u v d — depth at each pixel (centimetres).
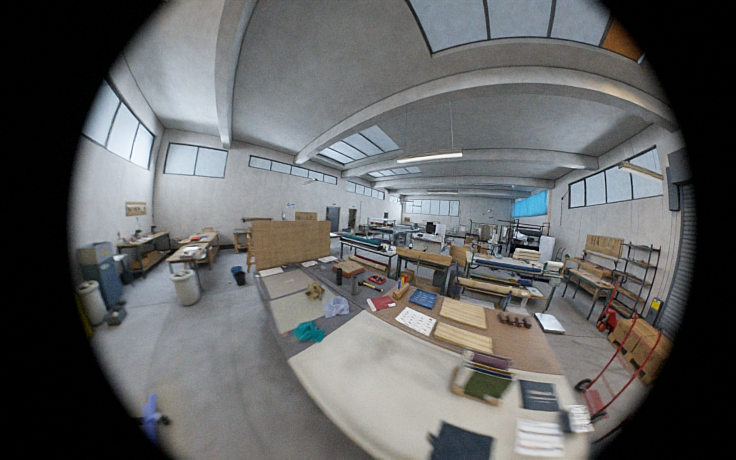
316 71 156.2
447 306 109.9
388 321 93.4
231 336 91.1
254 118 246.5
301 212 631.6
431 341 72.9
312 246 209.9
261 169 437.9
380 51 125.7
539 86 78.7
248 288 195.9
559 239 351.9
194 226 248.6
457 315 96.0
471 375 35.9
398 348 68.1
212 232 287.5
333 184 779.3
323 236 226.9
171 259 85.8
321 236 223.4
